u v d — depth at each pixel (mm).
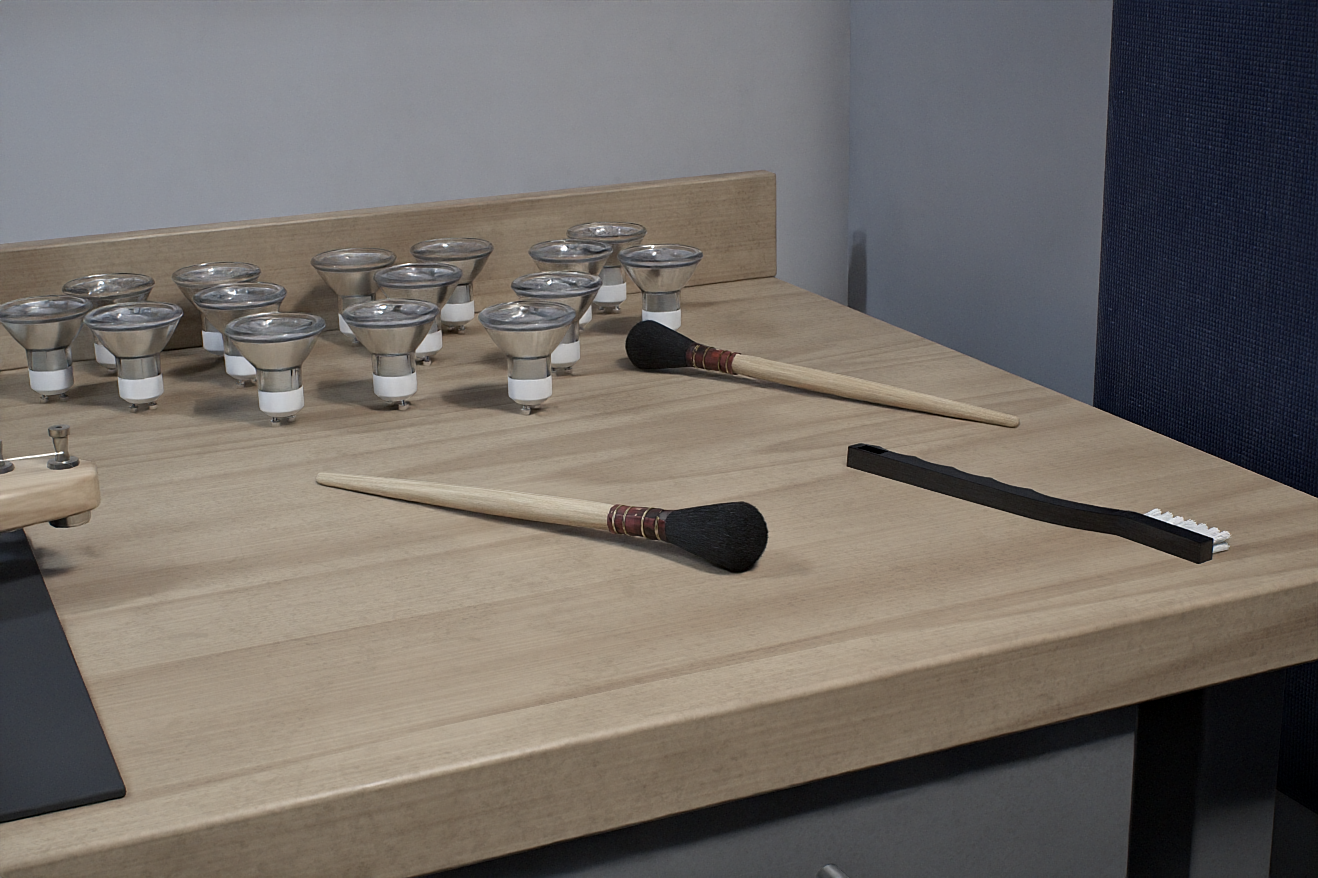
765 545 758
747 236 1256
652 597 735
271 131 1143
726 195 1242
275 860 586
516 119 1206
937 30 1190
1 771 598
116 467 906
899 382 1019
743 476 873
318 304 1147
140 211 1124
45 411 1000
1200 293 918
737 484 863
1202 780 816
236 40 1121
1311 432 861
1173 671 723
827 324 1145
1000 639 690
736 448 914
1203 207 907
